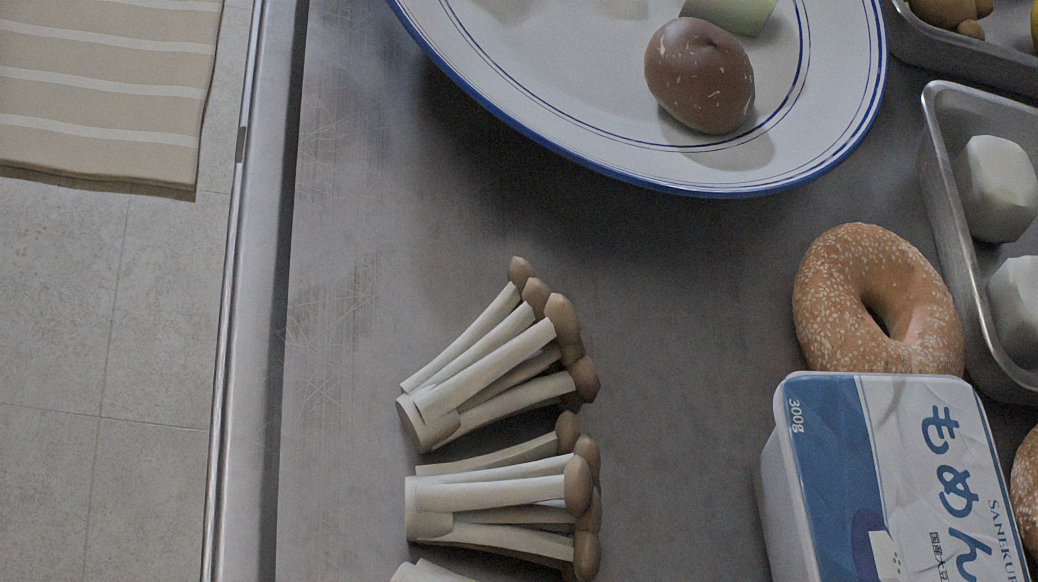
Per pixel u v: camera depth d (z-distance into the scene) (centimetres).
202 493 126.3
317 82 48.2
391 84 49.4
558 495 38.2
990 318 48.6
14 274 131.8
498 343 41.8
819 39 57.0
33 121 142.7
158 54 154.6
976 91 56.7
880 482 40.6
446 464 40.0
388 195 46.4
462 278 45.5
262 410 39.6
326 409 40.9
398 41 50.8
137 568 119.5
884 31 56.1
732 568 42.6
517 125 45.2
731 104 50.6
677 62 50.5
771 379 47.7
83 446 124.3
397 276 44.6
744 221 51.7
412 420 40.1
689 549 42.5
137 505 123.1
